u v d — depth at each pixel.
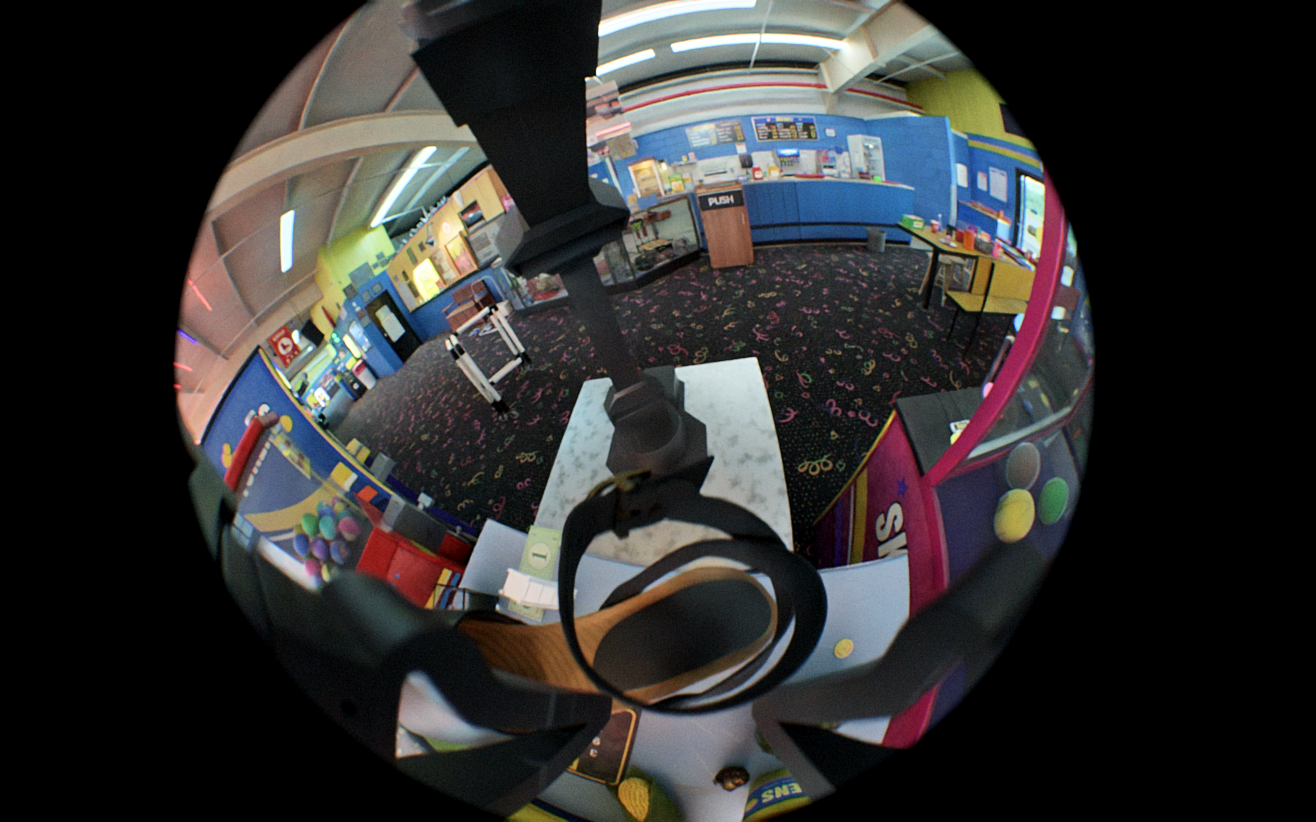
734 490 0.407
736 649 0.070
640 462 0.449
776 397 1.476
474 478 1.733
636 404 0.434
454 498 1.627
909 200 1.847
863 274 2.127
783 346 1.767
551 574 0.315
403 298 5.496
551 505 0.490
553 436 1.830
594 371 2.262
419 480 1.895
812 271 2.452
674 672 0.065
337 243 3.198
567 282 0.270
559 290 3.904
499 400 1.975
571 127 0.069
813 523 0.851
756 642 0.071
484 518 1.433
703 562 0.334
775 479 0.393
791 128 3.374
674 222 3.518
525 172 0.085
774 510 0.355
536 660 0.075
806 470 1.090
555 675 0.068
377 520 0.317
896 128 1.647
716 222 2.682
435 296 5.070
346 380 5.249
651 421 0.448
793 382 1.508
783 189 2.643
